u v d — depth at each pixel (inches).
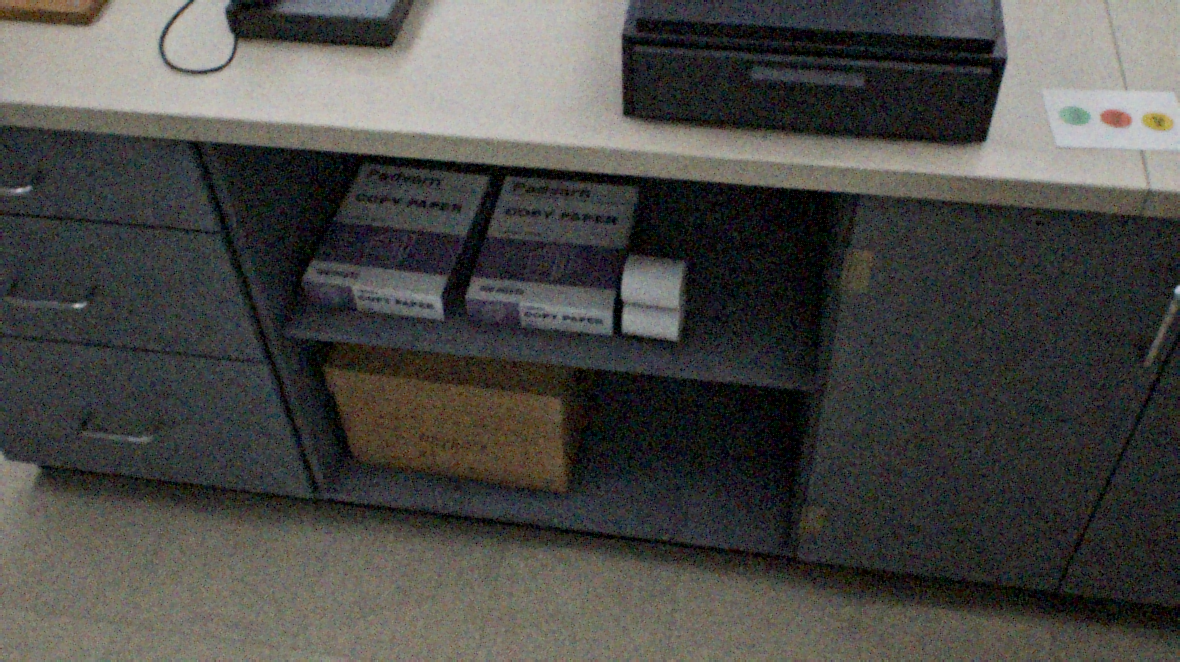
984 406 61.22
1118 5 58.85
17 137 59.13
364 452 79.88
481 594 78.64
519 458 76.82
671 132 53.17
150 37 60.20
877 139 52.27
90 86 57.40
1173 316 52.36
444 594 78.74
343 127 54.45
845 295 57.21
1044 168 50.48
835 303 58.80
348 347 74.71
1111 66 55.35
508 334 67.86
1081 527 67.11
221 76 57.57
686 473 79.55
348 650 76.19
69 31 60.89
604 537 81.28
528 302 66.80
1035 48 56.58
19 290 68.09
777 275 70.33
